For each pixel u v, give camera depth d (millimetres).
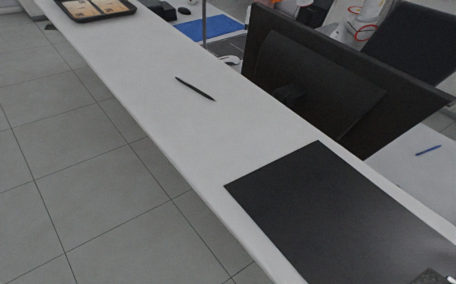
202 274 1237
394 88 507
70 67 2266
